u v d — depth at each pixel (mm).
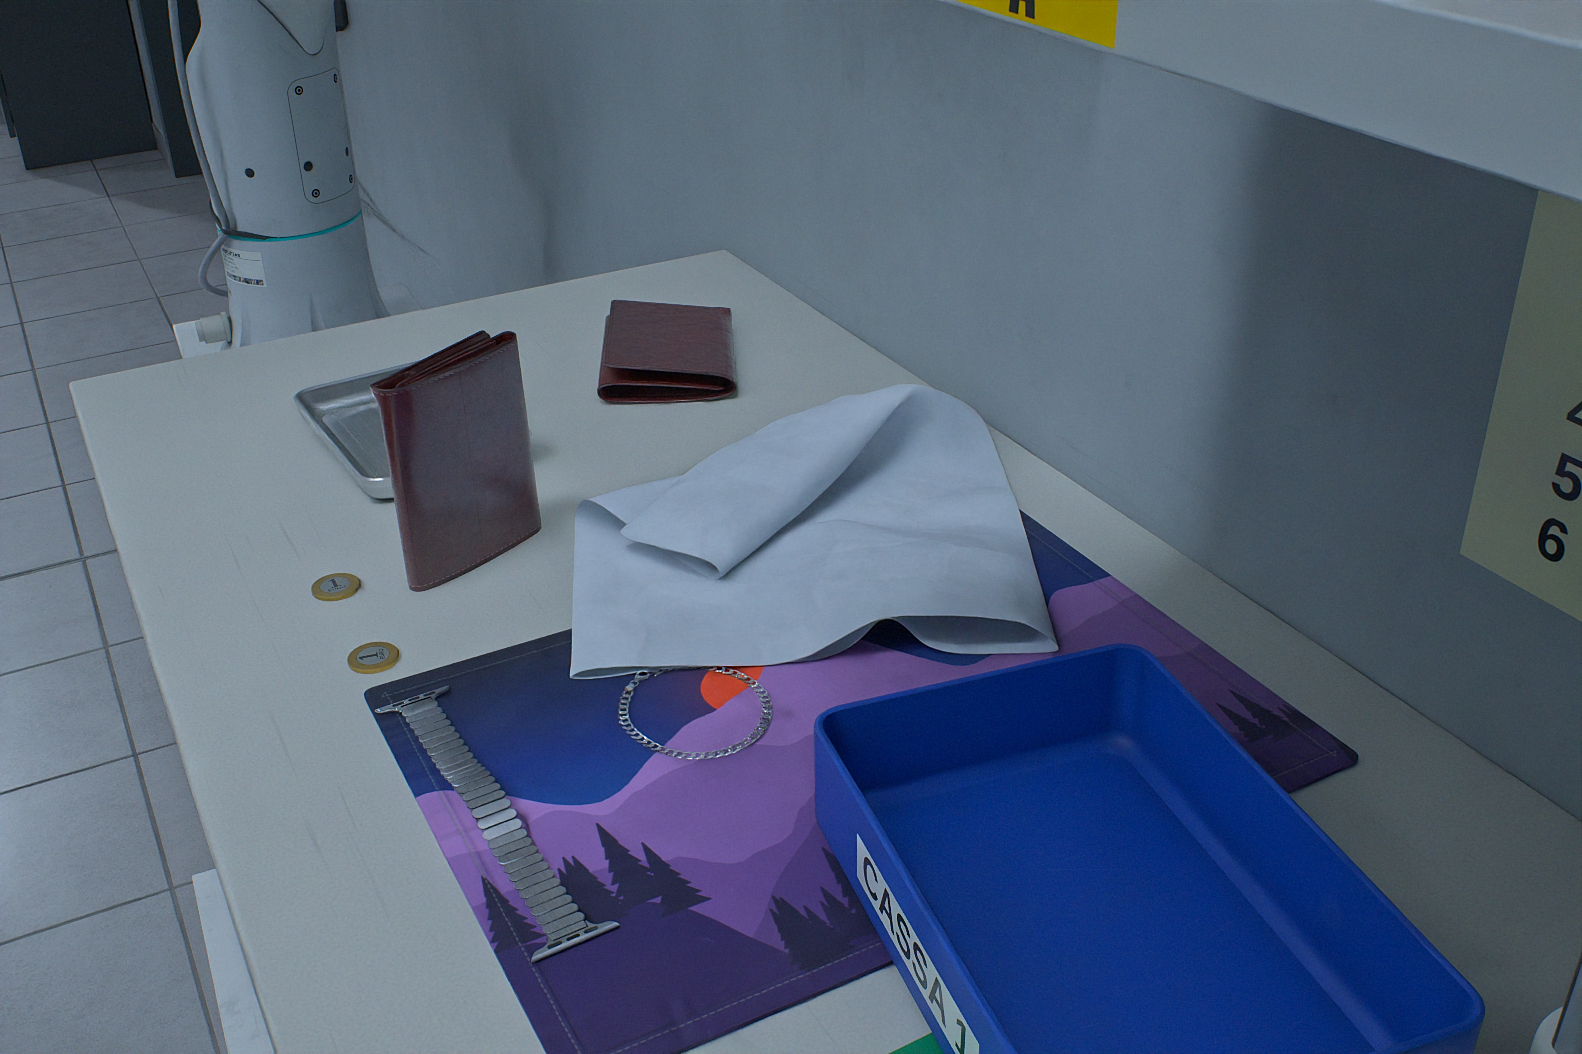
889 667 688
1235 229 685
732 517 767
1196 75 229
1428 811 601
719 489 785
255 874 582
